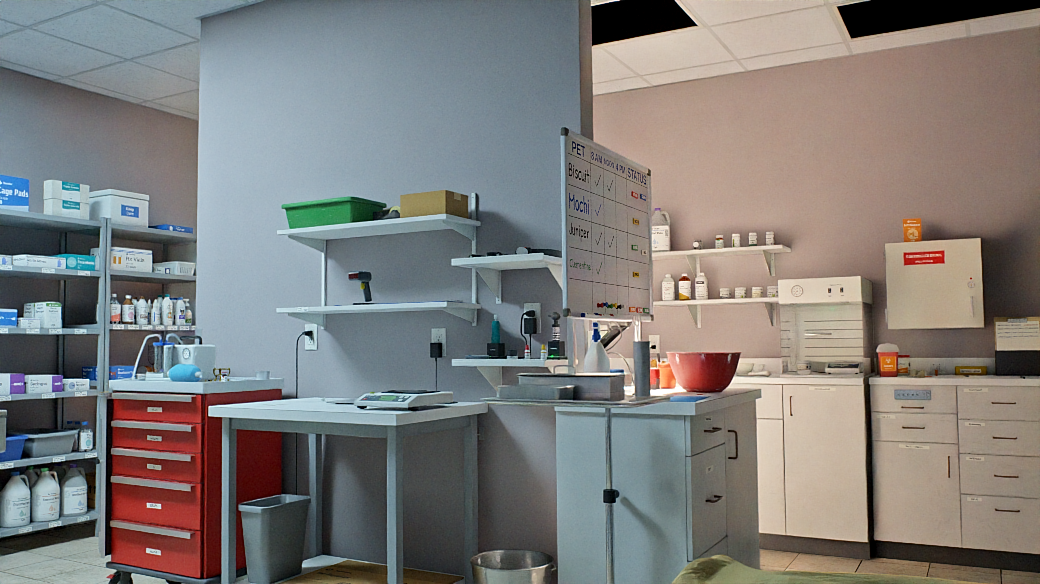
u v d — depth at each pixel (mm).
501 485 3334
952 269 4410
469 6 3513
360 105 3769
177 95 5634
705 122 5369
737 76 5282
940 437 4158
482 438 3382
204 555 3433
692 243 5373
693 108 5411
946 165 4688
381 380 3642
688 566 678
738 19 4403
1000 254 4540
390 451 2911
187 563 3456
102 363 5035
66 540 4881
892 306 4542
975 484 4074
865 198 4886
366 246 3715
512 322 3345
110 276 5274
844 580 652
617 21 4427
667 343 5422
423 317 3551
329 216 3515
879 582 641
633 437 2774
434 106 3575
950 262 4416
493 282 3343
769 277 5131
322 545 3758
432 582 3239
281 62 4017
